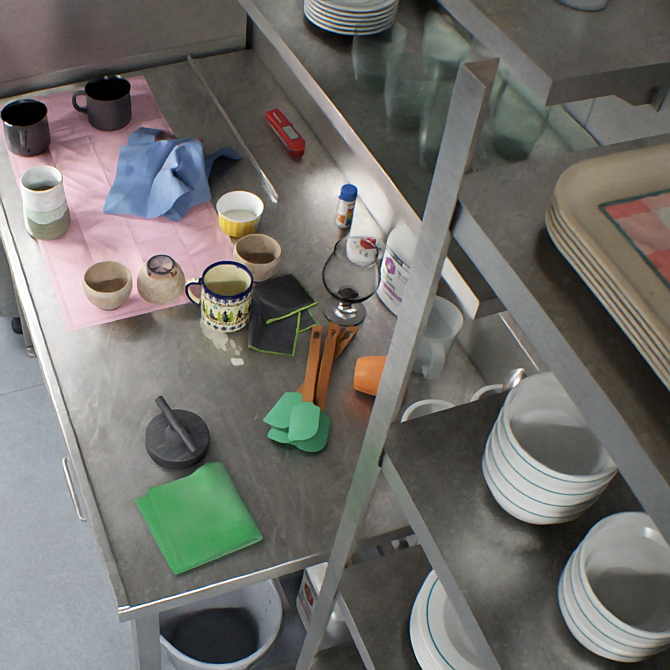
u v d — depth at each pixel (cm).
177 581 135.8
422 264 79.1
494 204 70.8
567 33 82.7
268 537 139.5
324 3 131.7
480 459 98.1
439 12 139.5
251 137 199.2
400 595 126.9
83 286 166.1
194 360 161.5
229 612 222.6
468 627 88.8
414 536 207.4
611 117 108.7
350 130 122.4
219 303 159.0
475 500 95.0
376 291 169.3
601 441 60.4
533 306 64.9
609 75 79.1
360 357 153.8
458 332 159.8
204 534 139.1
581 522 92.5
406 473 97.6
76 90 213.5
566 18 84.4
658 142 75.1
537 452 89.6
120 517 143.1
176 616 217.5
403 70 130.1
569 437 90.5
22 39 203.9
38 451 256.4
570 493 83.6
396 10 134.1
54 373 159.9
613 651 77.9
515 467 85.6
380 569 129.6
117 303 165.8
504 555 90.8
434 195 73.8
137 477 147.4
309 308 167.6
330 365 157.0
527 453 83.5
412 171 115.9
